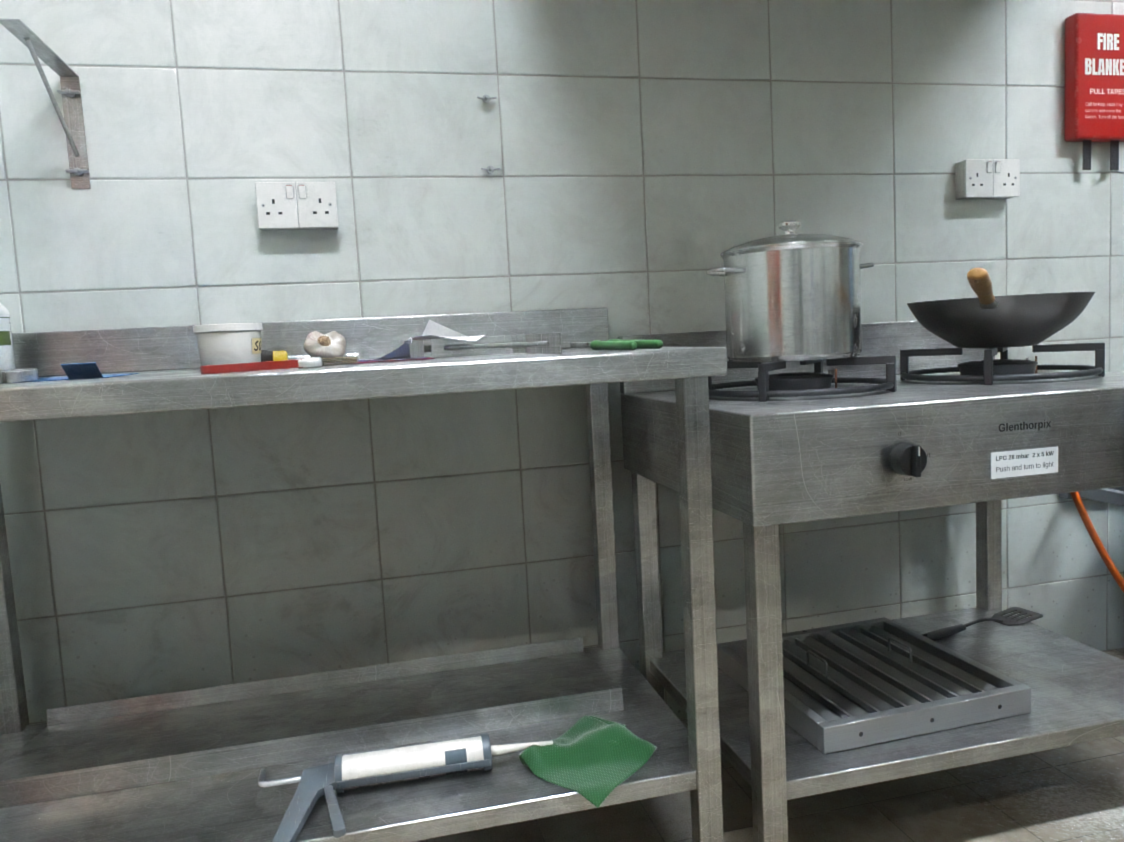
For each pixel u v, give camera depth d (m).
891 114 1.917
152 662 1.640
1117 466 1.319
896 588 2.020
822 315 1.391
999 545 1.947
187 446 1.624
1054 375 1.445
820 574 1.969
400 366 1.073
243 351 1.292
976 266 2.000
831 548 1.970
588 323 1.727
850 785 1.286
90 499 1.591
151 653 1.638
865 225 1.924
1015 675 1.591
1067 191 2.043
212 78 1.583
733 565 1.914
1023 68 1.987
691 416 1.193
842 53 1.877
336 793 1.242
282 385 1.040
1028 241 2.028
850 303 1.415
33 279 1.539
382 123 1.660
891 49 1.906
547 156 1.741
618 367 1.140
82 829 1.181
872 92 1.901
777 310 1.401
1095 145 2.052
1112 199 2.075
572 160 1.754
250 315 1.631
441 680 1.606
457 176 1.704
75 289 1.557
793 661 1.714
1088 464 1.305
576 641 1.736
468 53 1.688
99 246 1.560
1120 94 2.009
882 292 1.948
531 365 1.111
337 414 1.684
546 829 1.515
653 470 1.589
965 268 1.994
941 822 1.474
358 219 1.664
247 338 1.295
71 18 1.520
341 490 1.698
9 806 1.250
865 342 1.858
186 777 1.306
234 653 1.675
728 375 1.788
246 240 1.619
